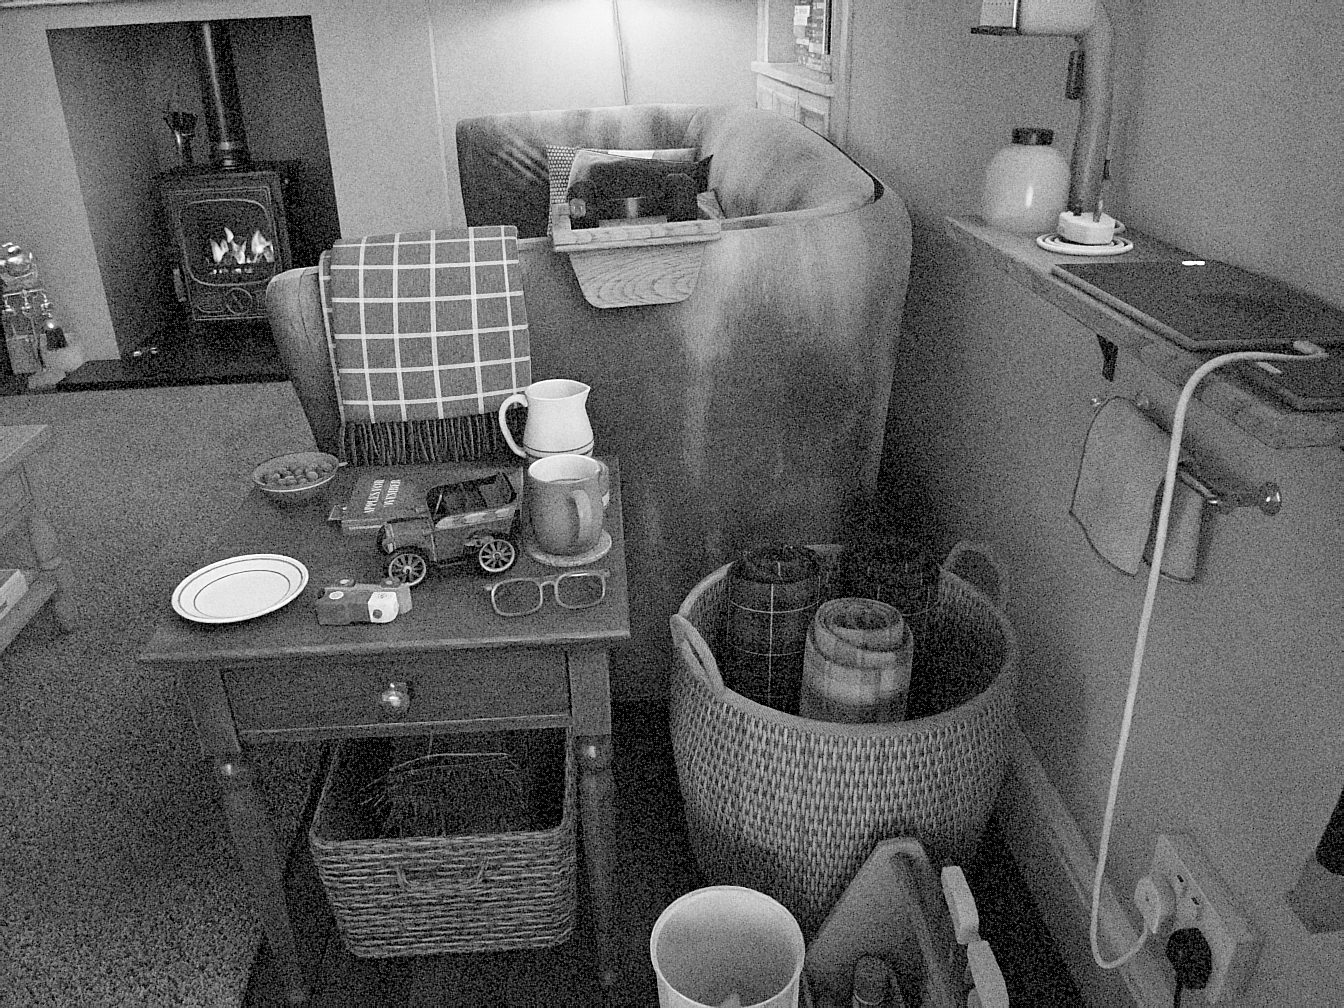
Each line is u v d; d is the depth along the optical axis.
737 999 1.208
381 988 1.336
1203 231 1.001
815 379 1.565
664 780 1.702
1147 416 1.131
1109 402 1.088
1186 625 1.070
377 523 1.248
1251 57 0.904
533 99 3.585
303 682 1.086
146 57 3.996
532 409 1.351
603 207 1.510
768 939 1.195
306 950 1.392
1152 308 0.799
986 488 1.639
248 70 4.050
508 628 1.060
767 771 1.234
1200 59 0.984
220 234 3.988
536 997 1.323
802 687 1.318
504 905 1.343
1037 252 1.024
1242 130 0.926
